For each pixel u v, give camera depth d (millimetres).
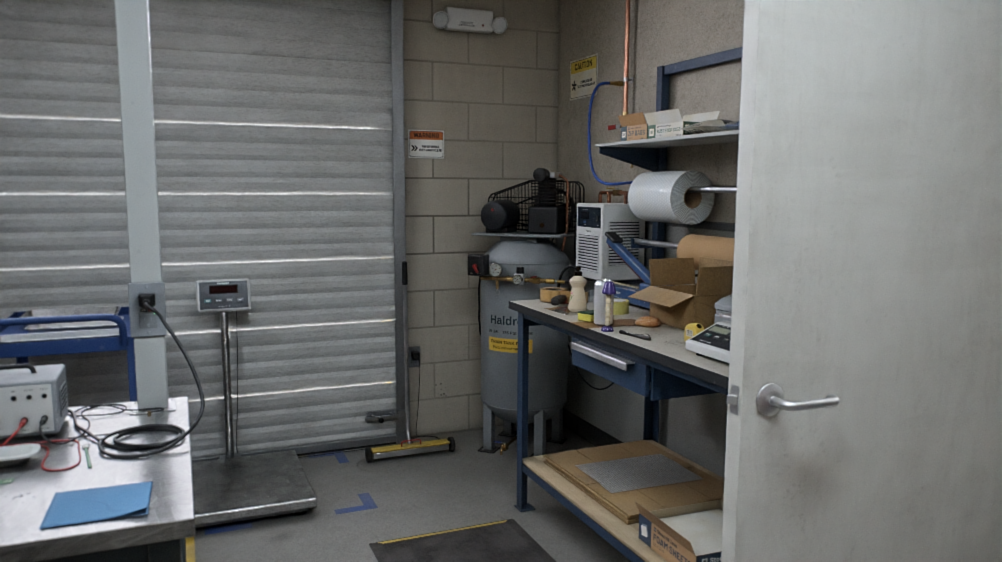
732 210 3040
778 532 1582
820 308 1550
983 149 1653
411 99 4055
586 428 4228
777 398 1508
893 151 1567
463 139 4190
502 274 3830
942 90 1593
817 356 1562
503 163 4295
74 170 3468
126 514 1117
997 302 1724
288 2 3747
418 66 4049
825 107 1494
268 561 2852
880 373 1627
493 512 3287
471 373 4372
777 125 1460
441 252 4219
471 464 3854
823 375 1573
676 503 2760
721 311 2458
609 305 2558
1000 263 1712
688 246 2972
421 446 3954
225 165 3706
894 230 1593
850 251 1559
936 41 1571
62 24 3404
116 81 3500
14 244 3406
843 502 1635
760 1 1415
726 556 1576
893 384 1644
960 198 1647
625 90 3640
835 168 1521
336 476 3689
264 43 3725
